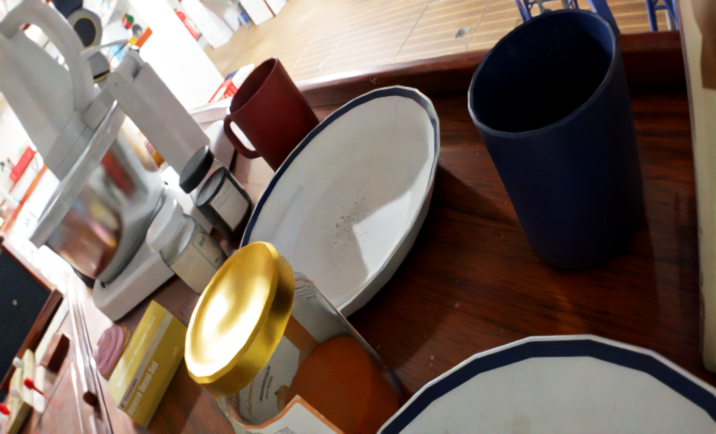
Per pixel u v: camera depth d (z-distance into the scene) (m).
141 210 0.624
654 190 0.226
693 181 0.211
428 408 0.214
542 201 0.207
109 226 0.588
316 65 3.012
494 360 0.201
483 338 0.251
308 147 0.460
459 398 0.210
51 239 0.563
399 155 0.395
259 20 5.168
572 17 0.211
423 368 0.266
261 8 4.952
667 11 0.417
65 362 0.733
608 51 0.199
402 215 0.351
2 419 0.875
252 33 5.138
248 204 0.523
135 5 3.532
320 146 0.459
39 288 1.916
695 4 0.085
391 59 2.329
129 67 0.576
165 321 0.441
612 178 0.193
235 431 0.324
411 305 0.300
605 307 0.212
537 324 0.234
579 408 0.182
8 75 0.532
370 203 0.386
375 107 0.425
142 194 0.626
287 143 0.503
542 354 0.188
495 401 0.205
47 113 0.559
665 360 0.148
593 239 0.213
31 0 0.510
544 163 0.190
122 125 0.602
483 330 0.254
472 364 0.206
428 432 0.214
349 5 3.328
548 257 0.240
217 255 0.489
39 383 0.790
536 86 0.249
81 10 0.655
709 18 0.080
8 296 1.825
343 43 2.923
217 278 0.229
